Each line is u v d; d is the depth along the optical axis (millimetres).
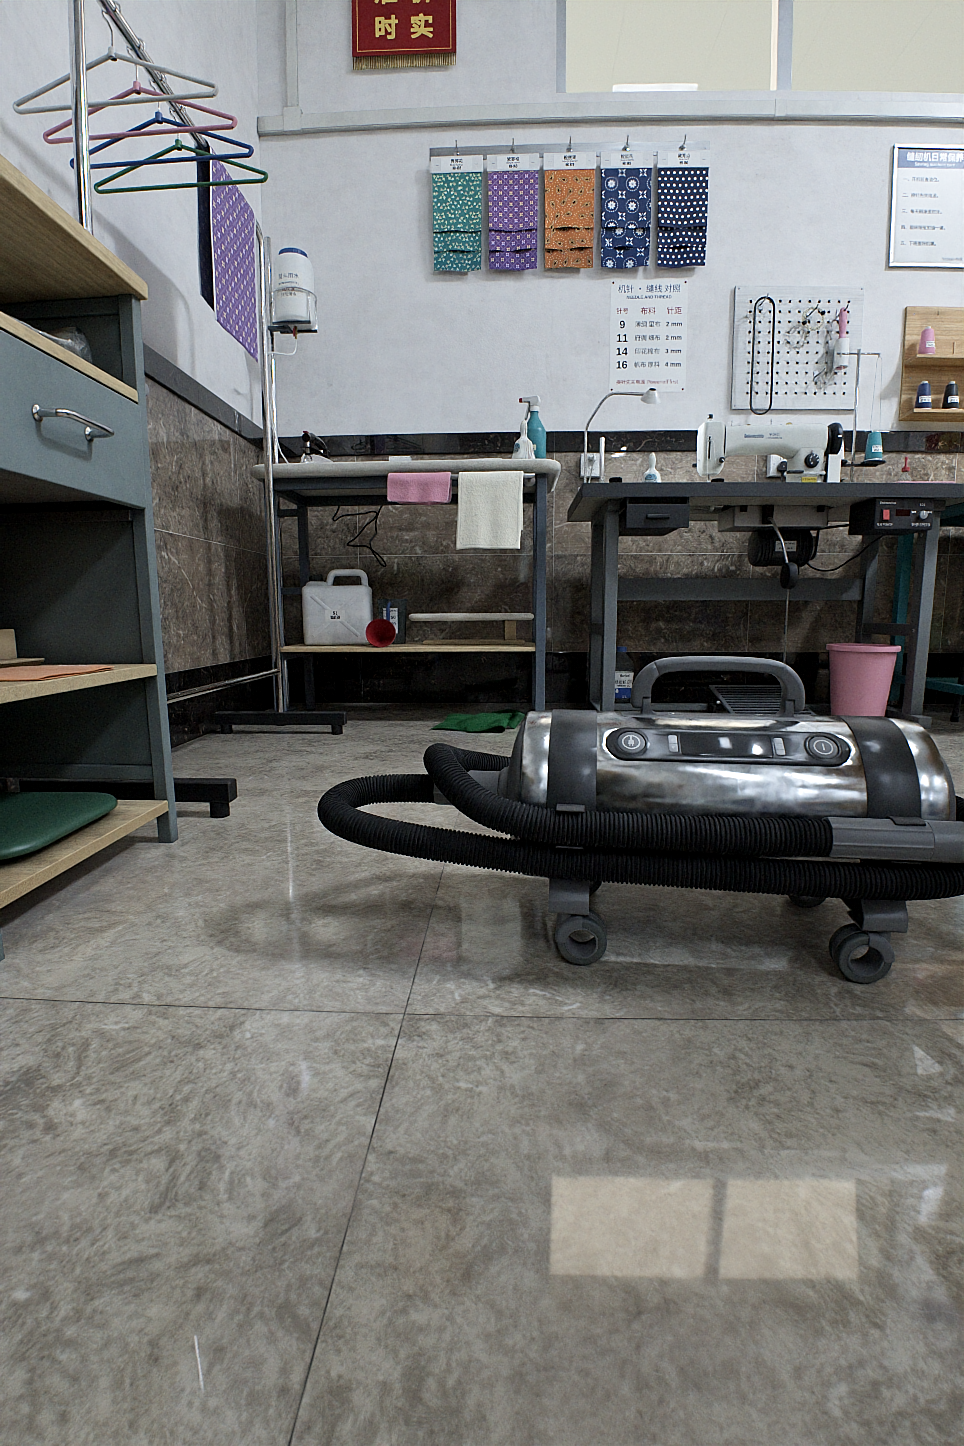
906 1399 301
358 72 2440
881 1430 289
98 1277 366
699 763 683
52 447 791
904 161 2397
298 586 2753
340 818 718
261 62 2447
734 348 2530
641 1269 374
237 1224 403
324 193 2518
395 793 806
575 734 721
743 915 827
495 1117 495
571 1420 299
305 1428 295
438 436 2621
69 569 1039
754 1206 414
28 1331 334
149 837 1126
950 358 2423
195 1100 511
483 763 876
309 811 1276
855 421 2359
